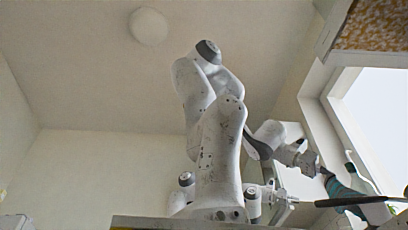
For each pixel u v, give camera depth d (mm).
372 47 1052
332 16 1060
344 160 1955
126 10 2174
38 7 2165
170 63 2539
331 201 691
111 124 3153
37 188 2670
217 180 578
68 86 2733
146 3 2134
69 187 2700
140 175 2857
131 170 2890
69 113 3011
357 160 1866
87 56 2480
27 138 2915
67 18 2225
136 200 2660
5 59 2507
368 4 933
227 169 601
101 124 3150
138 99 2870
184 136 3299
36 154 2935
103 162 2931
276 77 2678
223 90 991
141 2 2128
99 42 2378
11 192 2625
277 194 1383
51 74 2626
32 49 2431
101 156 2983
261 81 2712
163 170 2926
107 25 2265
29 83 2704
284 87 2720
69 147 3031
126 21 2239
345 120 2084
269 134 964
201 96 771
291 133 2187
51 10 2181
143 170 2903
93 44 2392
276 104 2910
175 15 2203
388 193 1660
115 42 2377
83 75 2635
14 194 2614
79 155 2968
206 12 2188
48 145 3027
